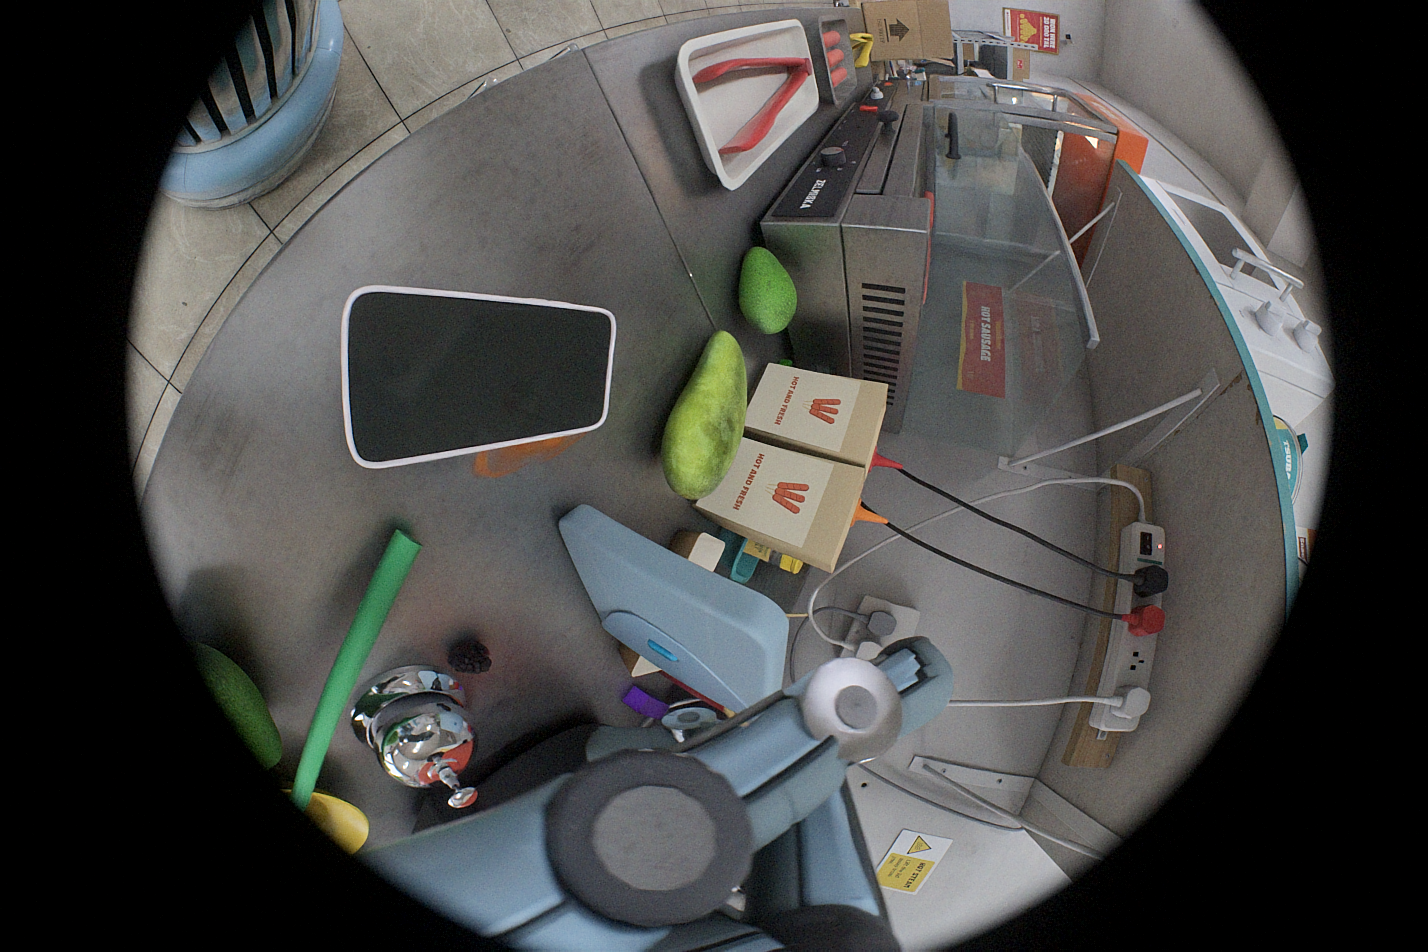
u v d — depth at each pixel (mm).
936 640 376
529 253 164
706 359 297
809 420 379
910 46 780
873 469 562
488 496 167
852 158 378
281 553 67
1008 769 217
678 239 265
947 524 469
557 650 221
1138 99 1189
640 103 195
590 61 153
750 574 447
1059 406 497
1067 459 443
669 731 68
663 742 65
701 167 266
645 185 222
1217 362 162
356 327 92
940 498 496
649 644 204
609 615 231
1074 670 261
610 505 257
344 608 90
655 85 200
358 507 103
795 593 458
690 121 235
